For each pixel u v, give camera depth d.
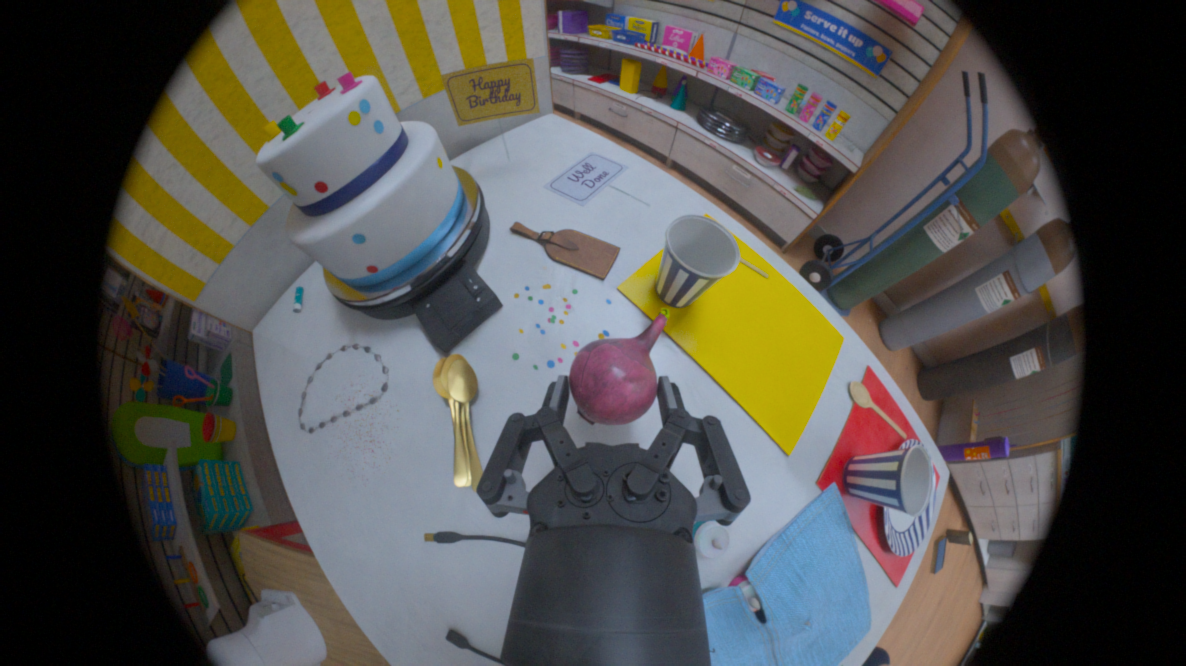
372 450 0.231
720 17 0.790
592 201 0.360
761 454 0.242
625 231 0.340
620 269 0.317
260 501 0.604
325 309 0.291
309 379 0.251
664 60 0.997
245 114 0.110
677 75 1.243
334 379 0.257
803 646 0.150
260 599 0.176
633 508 0.100
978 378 0.601
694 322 0.290
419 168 0.187
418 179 0.191
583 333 0.286
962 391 0.714
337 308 0.292
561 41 1.517
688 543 0.077
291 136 0.099
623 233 0.339
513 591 0.191
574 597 0.055
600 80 1.384
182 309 0.665
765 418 0.252
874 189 0.878
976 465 0.546
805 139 1.003
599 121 1.656
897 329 1.006
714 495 0.106
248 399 0.817
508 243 0.329
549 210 0.352
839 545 0.196
